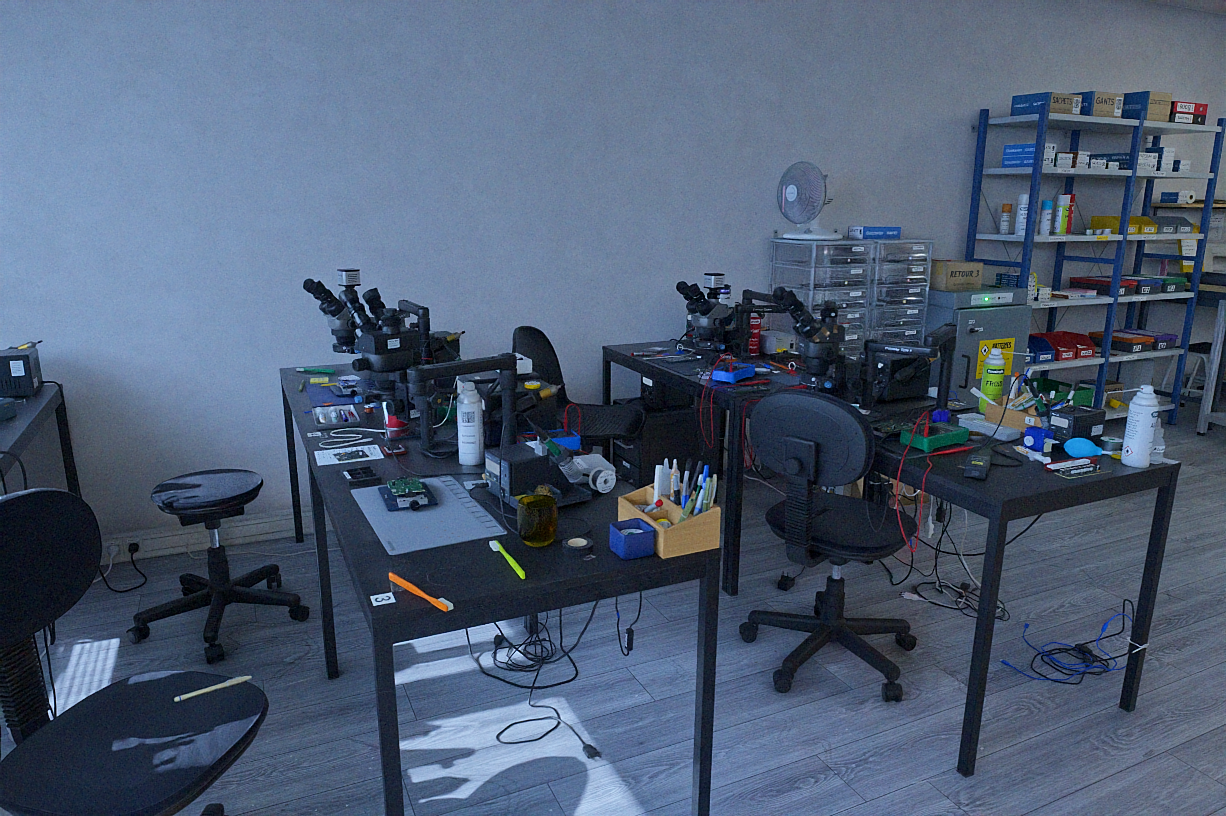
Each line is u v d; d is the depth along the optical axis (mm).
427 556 1566
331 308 2746
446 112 3424
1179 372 5224
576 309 3868
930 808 1945
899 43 4306
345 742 2175
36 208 2903
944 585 3070
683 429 3683
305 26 3134
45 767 1374
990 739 2196
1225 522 3686
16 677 1495
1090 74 4946
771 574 3168
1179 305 5821
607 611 2879
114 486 3207
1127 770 2072
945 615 2857
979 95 4613
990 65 4599
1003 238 4557
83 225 2975
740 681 2463
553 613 2863
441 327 3617
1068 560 3294
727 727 2247
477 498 1870
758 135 4072
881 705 2346
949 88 4512
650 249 3961
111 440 3168
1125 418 5455
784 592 3023
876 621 2586
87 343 3062
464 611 1408
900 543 2319
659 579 1567
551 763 2100
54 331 3009
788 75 4069
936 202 4652
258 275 3260
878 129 4371
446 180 3486
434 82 3377
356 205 3356
